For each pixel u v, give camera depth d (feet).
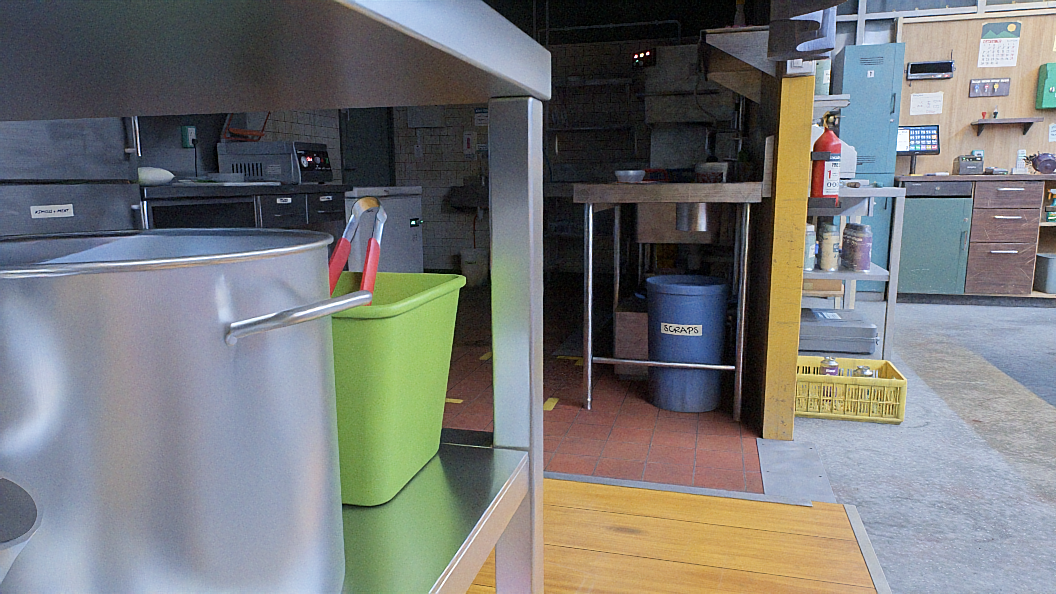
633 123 18.989
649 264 16.957
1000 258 15.732
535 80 1.773
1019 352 11.881
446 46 1.196
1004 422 8.516
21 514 0.499
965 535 5.846
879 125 16.191
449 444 2.036
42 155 7.235
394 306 1.497
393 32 1.042
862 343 9.934
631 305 10.687
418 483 1.775
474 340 13.093
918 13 16.907
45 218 7.293
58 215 7.433
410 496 1.702
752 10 15.770
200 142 12.879
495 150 1.873
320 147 13.427
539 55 1.802
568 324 14.495
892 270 9.378
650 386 9.285
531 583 2.063
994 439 7.969
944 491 6.664
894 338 12.986
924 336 13.128
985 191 15.592
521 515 2.033
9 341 0.852
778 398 7.912
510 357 1.960
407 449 1.724
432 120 20.162
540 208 1.956
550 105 19.504
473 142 19.954
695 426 8.461
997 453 7.567
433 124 20.174
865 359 9.319
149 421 0.918
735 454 7.593
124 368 0.895
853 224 10.100
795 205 7.526
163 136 12.020
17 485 0.516
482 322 14.777
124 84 1.567
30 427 0.872
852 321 10.122
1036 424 8.439
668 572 3.778
